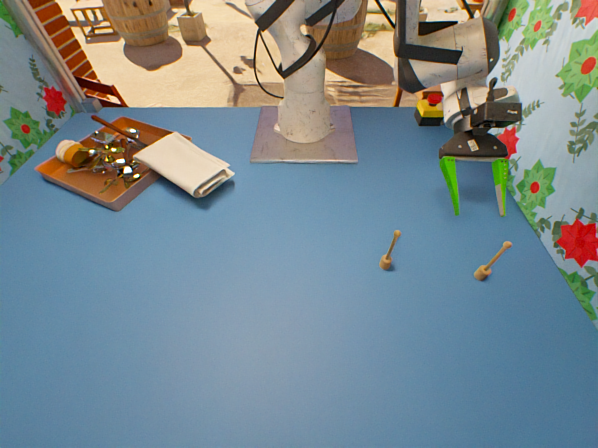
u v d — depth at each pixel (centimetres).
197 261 59.0
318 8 59.7
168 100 288.1
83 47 389.3
